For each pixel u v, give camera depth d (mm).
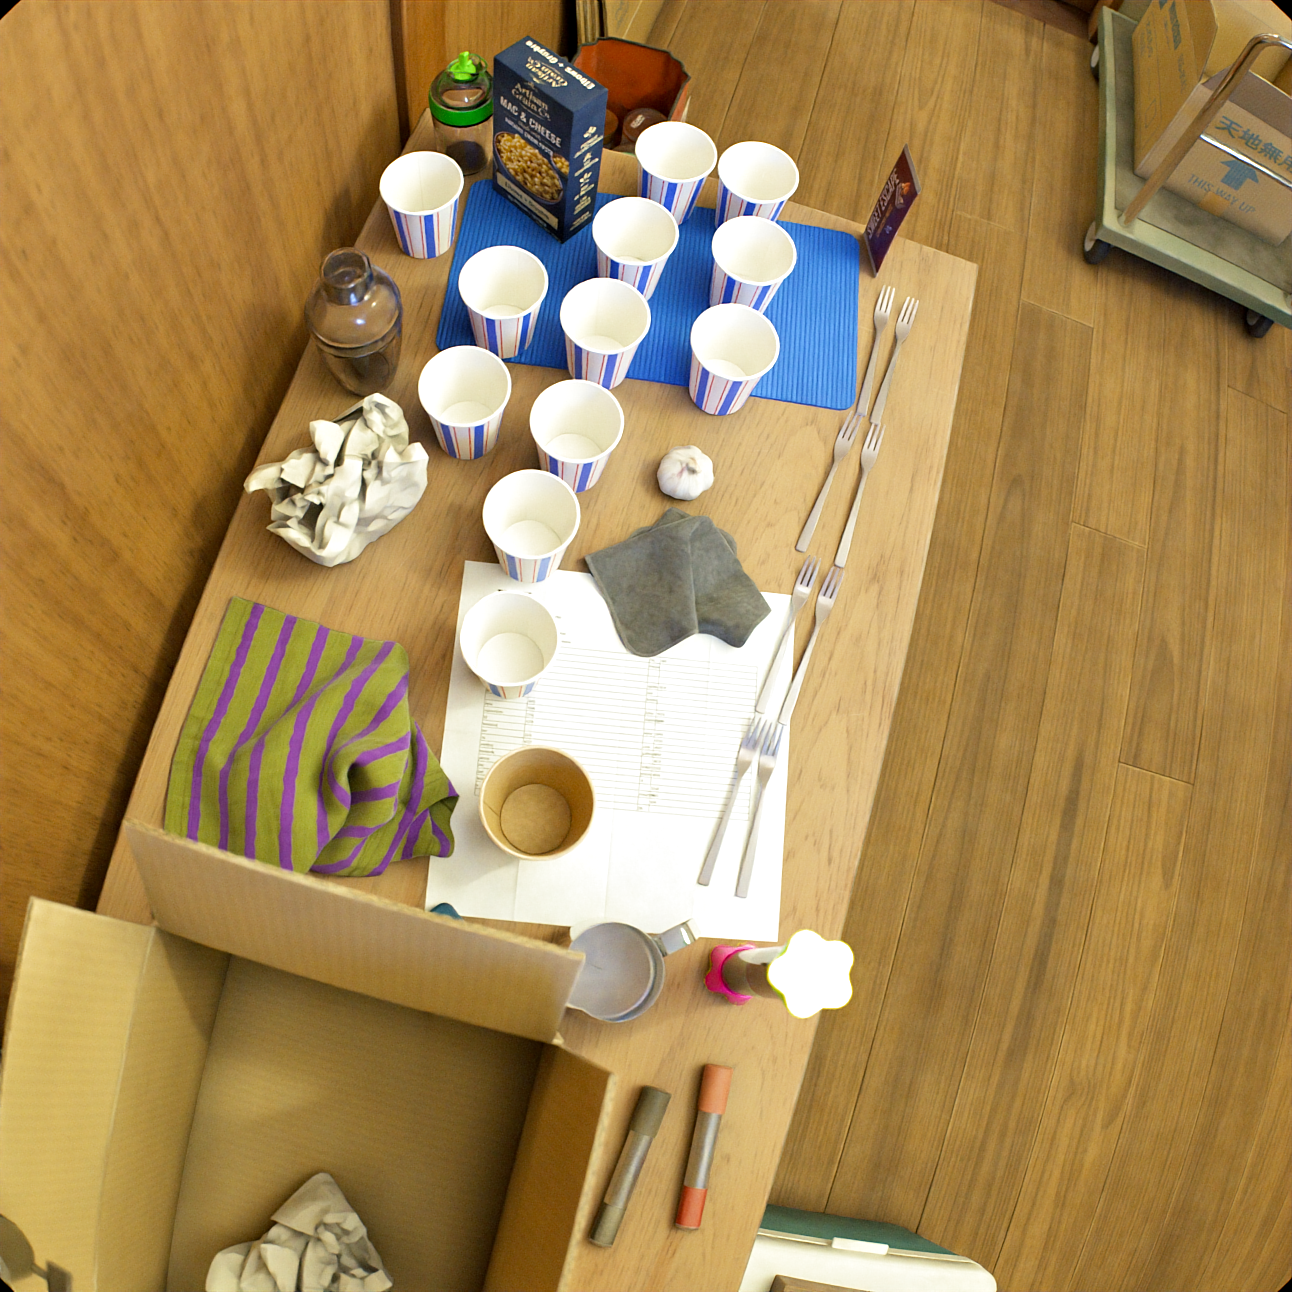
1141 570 1969
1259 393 2115
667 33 2186
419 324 1101
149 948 700
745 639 1023
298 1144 888
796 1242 1309
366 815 927
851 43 2236
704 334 1060
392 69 1124
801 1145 1653
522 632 1017
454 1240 881
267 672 991
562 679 1023
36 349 649
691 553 1044
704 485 1058
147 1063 731
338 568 1028
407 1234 878
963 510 1957
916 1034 1716
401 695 969
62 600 802
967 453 1988
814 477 1101
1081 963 1771
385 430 985
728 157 1091
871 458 1111
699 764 1017
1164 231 1973
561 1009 666
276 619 1004
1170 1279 1629
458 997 681
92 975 631
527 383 1095
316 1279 768
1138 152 1988
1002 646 1899
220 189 838
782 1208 1596
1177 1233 1655
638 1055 945
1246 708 1924
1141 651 1927
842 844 1011
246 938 679
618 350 1006
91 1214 629
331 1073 908
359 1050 916
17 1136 546
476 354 1004
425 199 1113
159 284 797
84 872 973
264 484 940
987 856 1802
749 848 995
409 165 1059
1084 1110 1706
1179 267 1983
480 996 673
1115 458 2024
